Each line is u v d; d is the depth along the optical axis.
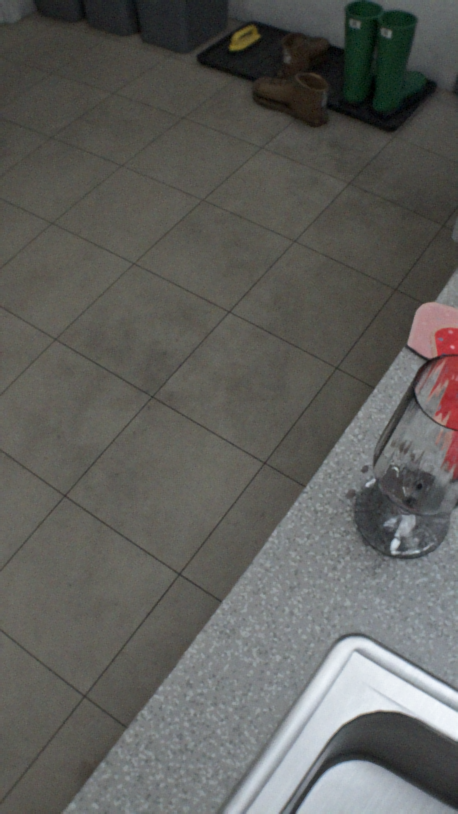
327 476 0.604
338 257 1.980
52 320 1.864
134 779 0.475
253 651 0.526
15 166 2.220
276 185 2.145
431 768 0.565
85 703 1.353
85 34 2.701
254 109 2.369
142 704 1.354
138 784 0.473
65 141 2.285
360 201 2.108
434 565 0.561
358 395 1.736
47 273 1.955
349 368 1.778
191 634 1.431
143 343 1.820
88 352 1.807
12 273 1.958
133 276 1.944
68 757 1.295
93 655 1.406
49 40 2.686
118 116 2.356
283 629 0.535
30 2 2.805
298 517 0.584
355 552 0.568
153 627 1.439
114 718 1.339
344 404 1.722
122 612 1.455
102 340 1.827
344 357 1.796
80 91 2.454
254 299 1.897
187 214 2.075
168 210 2.085
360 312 1.874
